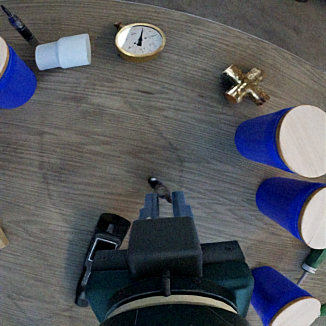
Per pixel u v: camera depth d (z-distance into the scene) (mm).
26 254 349
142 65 302
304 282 447
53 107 300
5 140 300
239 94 308
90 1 254
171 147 340
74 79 293
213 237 385
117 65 297
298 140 225
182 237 119
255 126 278
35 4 238
